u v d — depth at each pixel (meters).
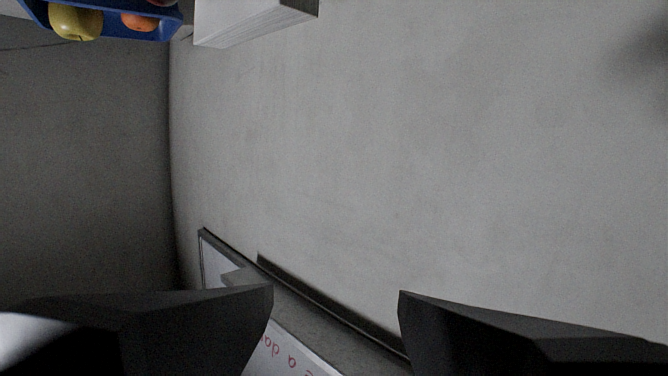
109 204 0.802
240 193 0.575
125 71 0.774
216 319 0.073
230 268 0.622
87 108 0.724
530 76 0.214
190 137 0.752
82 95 0.710
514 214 0.235
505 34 0.223
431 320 0.082
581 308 0.200
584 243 0.197
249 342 0.093
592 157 0.189
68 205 0.726
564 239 0.208
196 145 0.724
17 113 0.619
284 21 0.220
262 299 0.103
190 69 0.721
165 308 0.054
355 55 0.341
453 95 0.264
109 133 0.774
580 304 0.201
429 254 0.299
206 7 0.258
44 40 0.630
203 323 0.067
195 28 0.278
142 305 0.053
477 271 0.263
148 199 0.881
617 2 0.167
